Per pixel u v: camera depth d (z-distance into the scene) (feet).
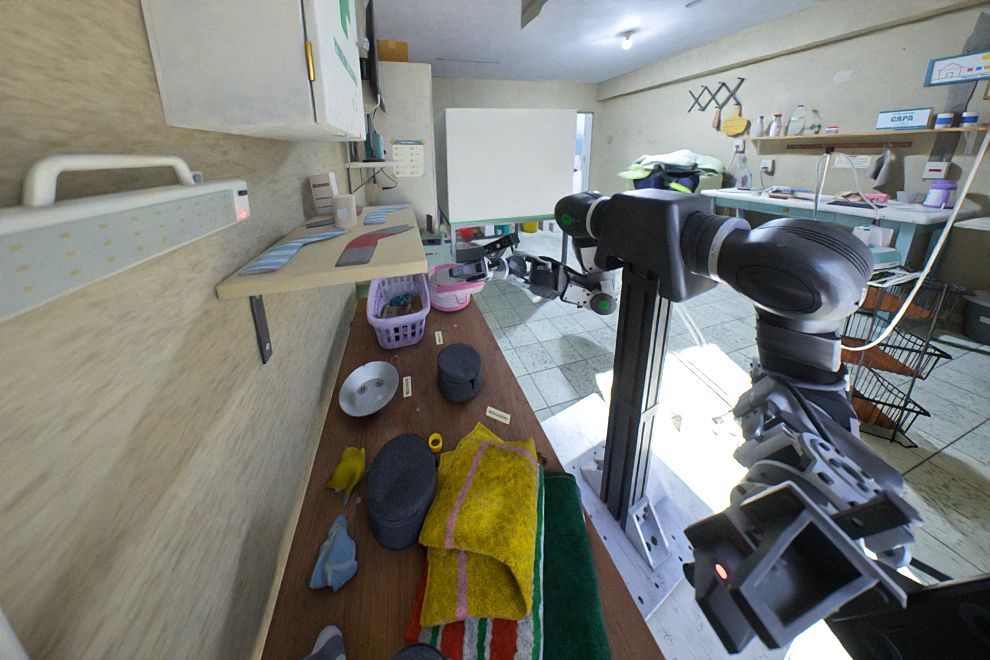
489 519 1.019
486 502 1.089
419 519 1.121
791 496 0.513
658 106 11.700
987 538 2.474
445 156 6.290
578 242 1.876
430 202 5.416
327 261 1.018
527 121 6.312
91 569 0.473
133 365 0.581
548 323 5.992
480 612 0.841
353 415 1.613
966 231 5.353
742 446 0.835
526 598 0.834
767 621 0.406
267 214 1.222
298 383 1.423
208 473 0.764
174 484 0.654
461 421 1.641
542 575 0.942
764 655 1.259
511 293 7.313
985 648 0.447
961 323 5.447
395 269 0.982
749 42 8.180
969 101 5.244
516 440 1.522
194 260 0.776
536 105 13.841
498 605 0.848
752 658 1.253
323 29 0.818
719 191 8.230
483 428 1.583
